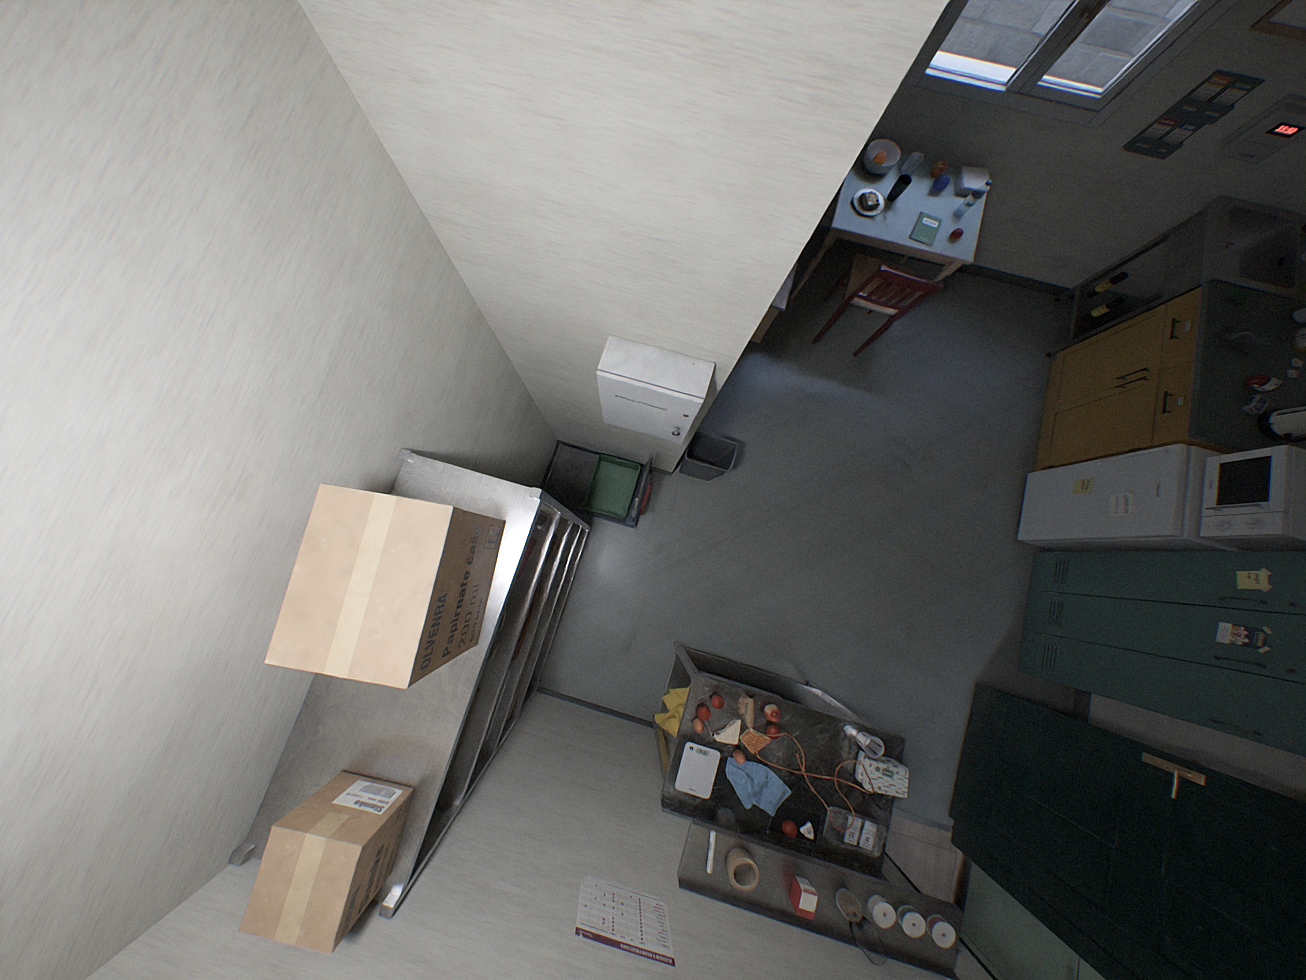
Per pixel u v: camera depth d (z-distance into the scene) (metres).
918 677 2.703
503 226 0.928
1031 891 2.060
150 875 0.795
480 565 1.005
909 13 0.432
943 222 2.423
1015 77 2.068
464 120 0.701
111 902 0.734
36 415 0.469
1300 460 1.795
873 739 1.803
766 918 1.328
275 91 0.600
